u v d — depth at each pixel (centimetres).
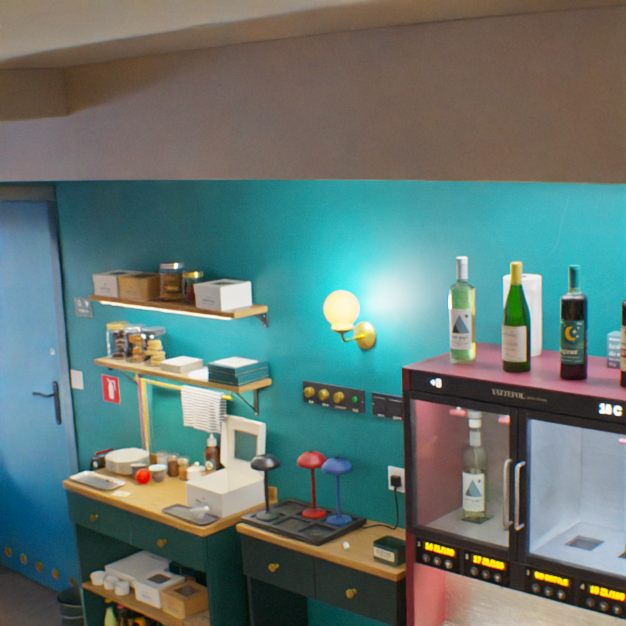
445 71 244.4
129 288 435.0
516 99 233.1
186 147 308.7
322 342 389.4
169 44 276.1
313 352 393.3
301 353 397.6
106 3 177.9
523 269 327.1
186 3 185.8
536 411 277.1
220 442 437.3
